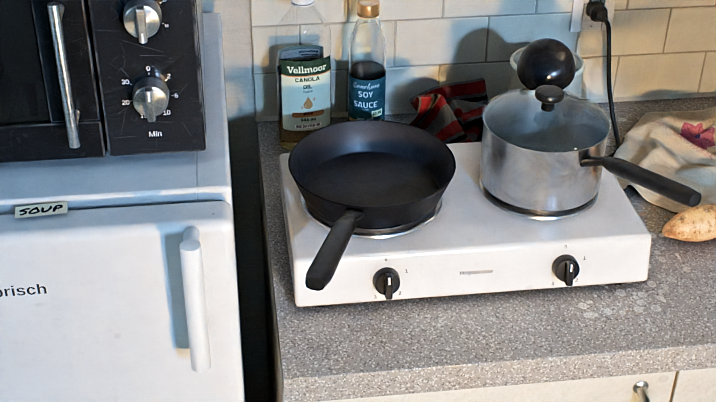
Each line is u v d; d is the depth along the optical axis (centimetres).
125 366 123.3
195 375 125.4
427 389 127.7
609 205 141.3
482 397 135.2
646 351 128.9
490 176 140.0
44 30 112.4
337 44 169.4
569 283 133.8
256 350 202.6
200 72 118.8
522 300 136.4
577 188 136.7
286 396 125.4
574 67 147.7
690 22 175.3
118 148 121.2
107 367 123.0
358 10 159.1
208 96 137.2
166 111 119.4
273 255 144.0
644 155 162.5
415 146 147.2
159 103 116.3
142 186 119.4
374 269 132.5
